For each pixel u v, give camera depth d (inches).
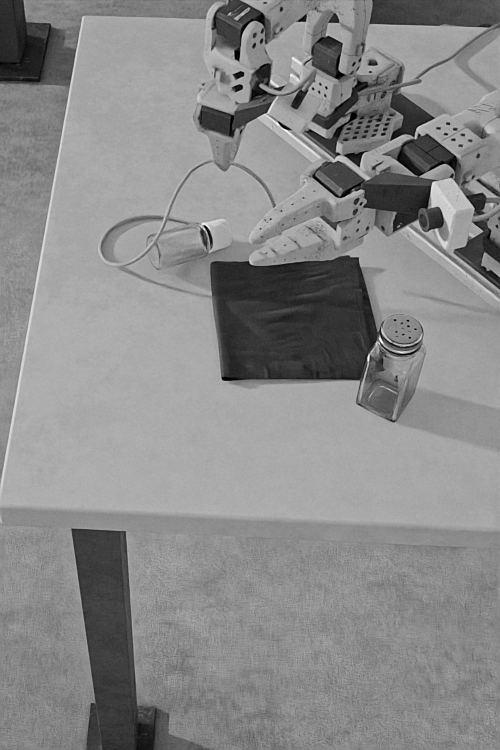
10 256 88.28
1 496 39.29
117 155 50.53
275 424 41.17
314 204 30.85
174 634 68.21
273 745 63.93
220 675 66.56
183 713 65.12
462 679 66.35
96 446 40.59
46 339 43.77
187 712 65.16
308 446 40.56
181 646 67.72
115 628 50.35
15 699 65.69
